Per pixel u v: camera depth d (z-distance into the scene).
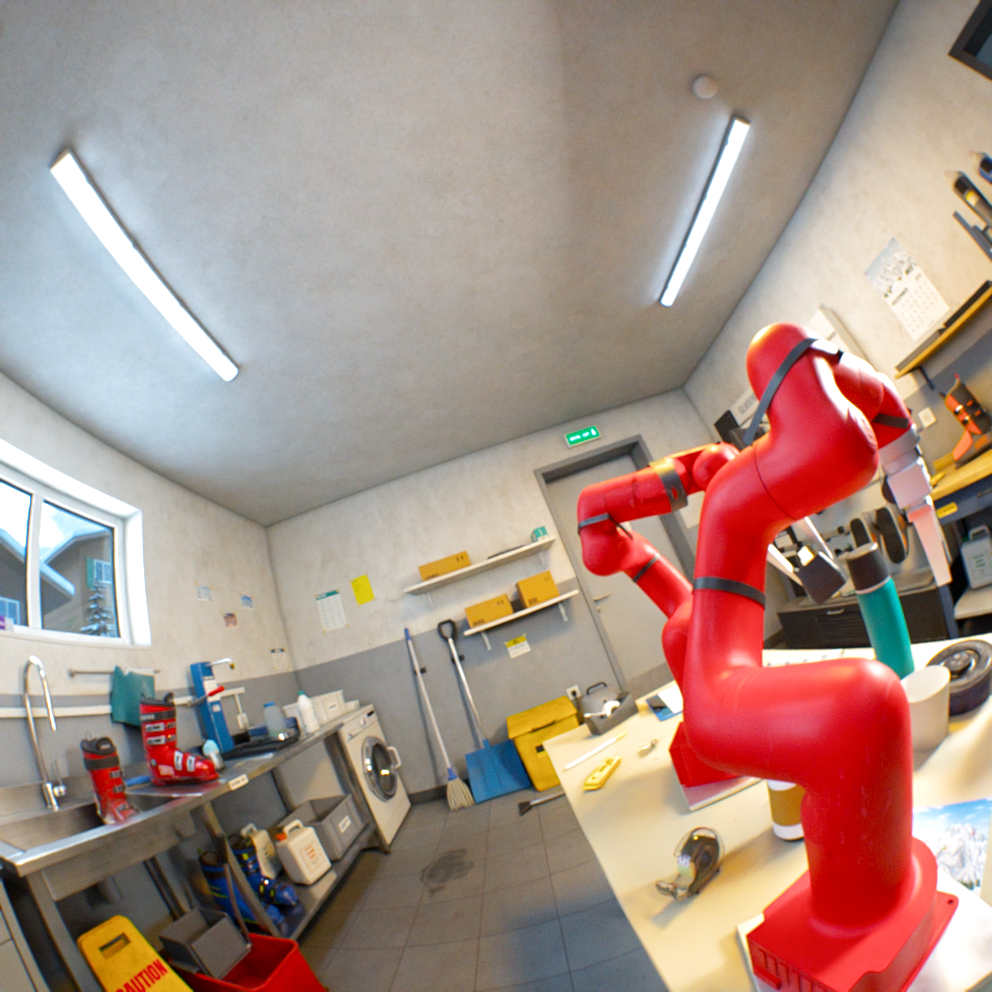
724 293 2.138
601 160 1.107
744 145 1.068
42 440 0.875
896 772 0.099
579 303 1.883
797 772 0.141
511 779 2.141
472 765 2.224
